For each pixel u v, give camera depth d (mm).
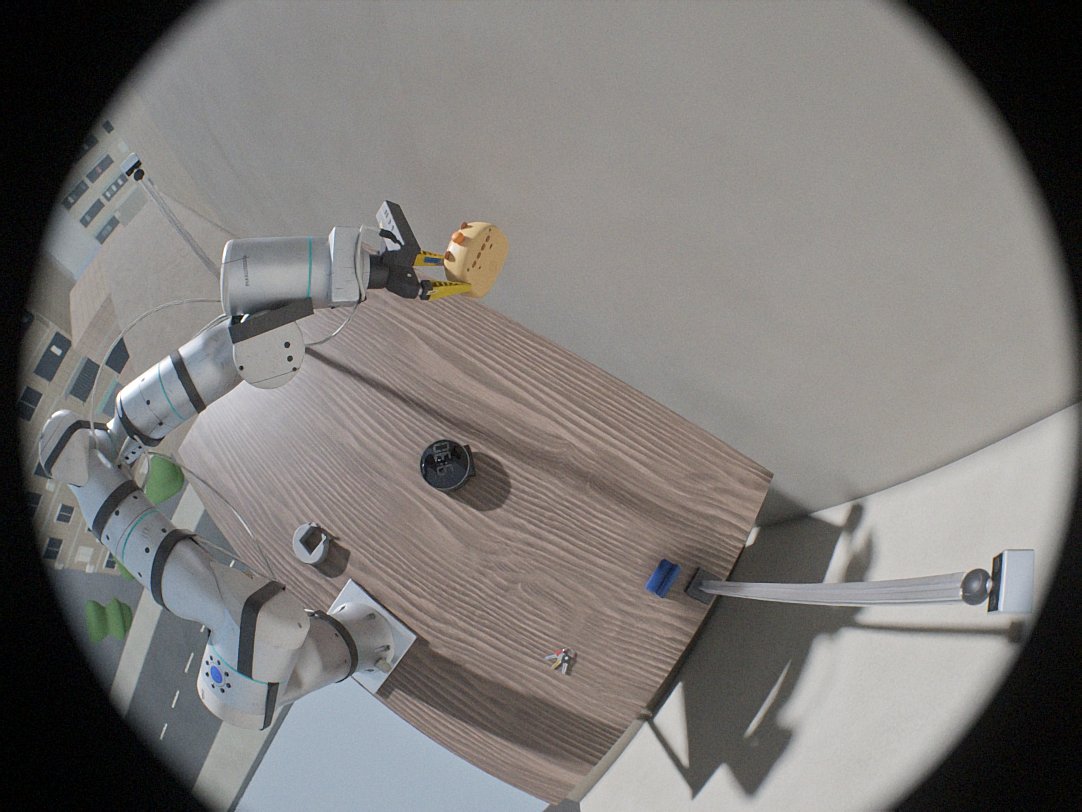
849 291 454
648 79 371
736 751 625
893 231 332
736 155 403
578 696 613
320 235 1382
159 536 280
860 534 760
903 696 323
